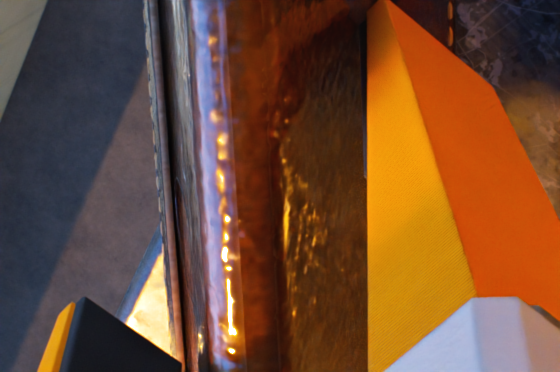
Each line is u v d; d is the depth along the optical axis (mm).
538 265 119
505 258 114
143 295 302
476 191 123
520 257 117
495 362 65
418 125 129
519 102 260
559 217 266
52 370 172
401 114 134
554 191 265
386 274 115
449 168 122
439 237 111
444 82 148
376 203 125
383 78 144
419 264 111
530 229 127
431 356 69
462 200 118
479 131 142
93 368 174
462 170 125
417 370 70
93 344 177
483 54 259
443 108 139
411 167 124
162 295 301
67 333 179
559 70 256
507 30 256
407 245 115
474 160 131
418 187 120
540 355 67
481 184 126
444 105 140
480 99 155
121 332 183
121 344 181
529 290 111
